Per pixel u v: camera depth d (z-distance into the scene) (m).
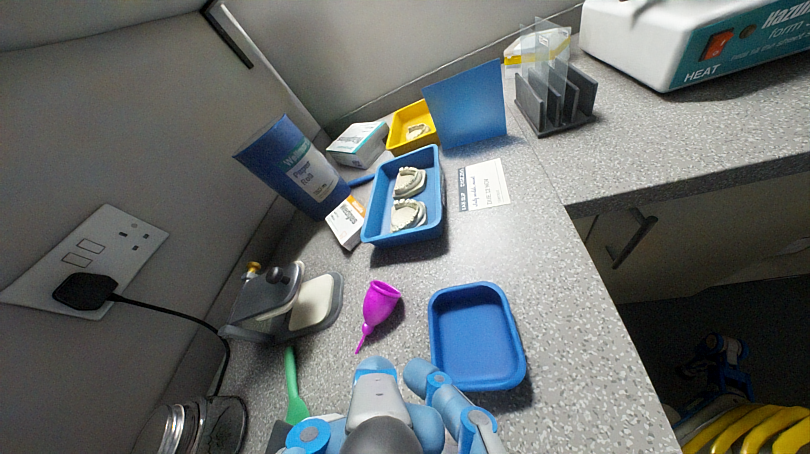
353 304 0.293
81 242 0.227
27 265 0.192
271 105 0.563
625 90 0.310
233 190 0.430
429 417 0.089
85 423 0.202
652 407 0.129
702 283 0.532
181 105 0.366
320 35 0.528
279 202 0.518
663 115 0.255
